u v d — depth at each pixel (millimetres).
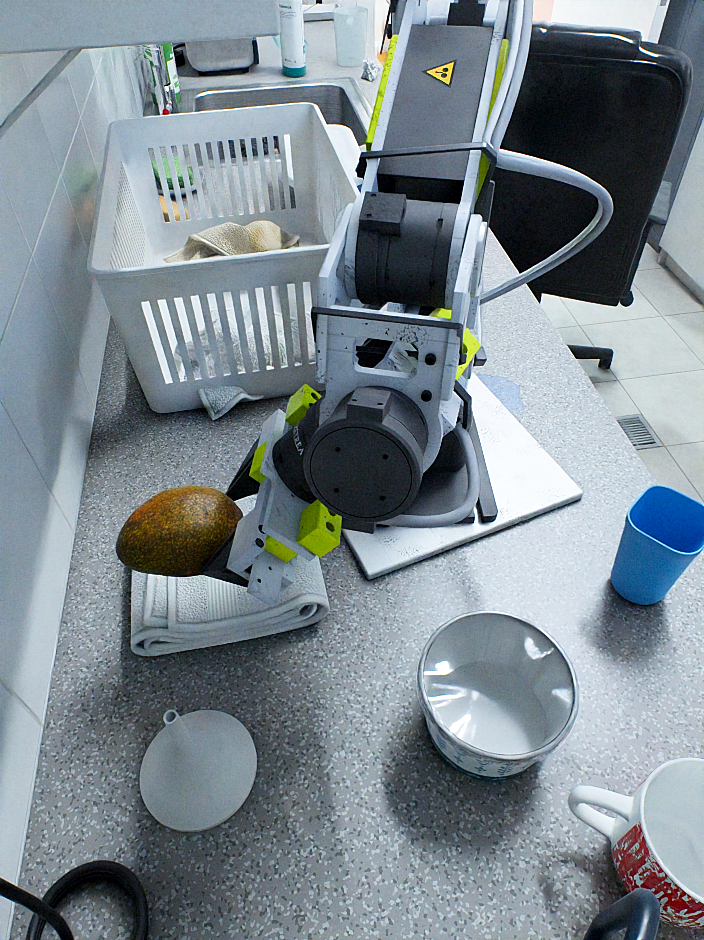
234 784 482
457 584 615
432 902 442
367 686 548
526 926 431
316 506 424
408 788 492
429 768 502
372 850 464
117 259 768
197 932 433
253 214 1050
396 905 441
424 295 361
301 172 1020
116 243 787
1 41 267
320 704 538
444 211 348
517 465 704
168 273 651
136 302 668
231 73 1715
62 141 819
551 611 593
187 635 558
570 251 546
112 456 743
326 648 573
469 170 362
